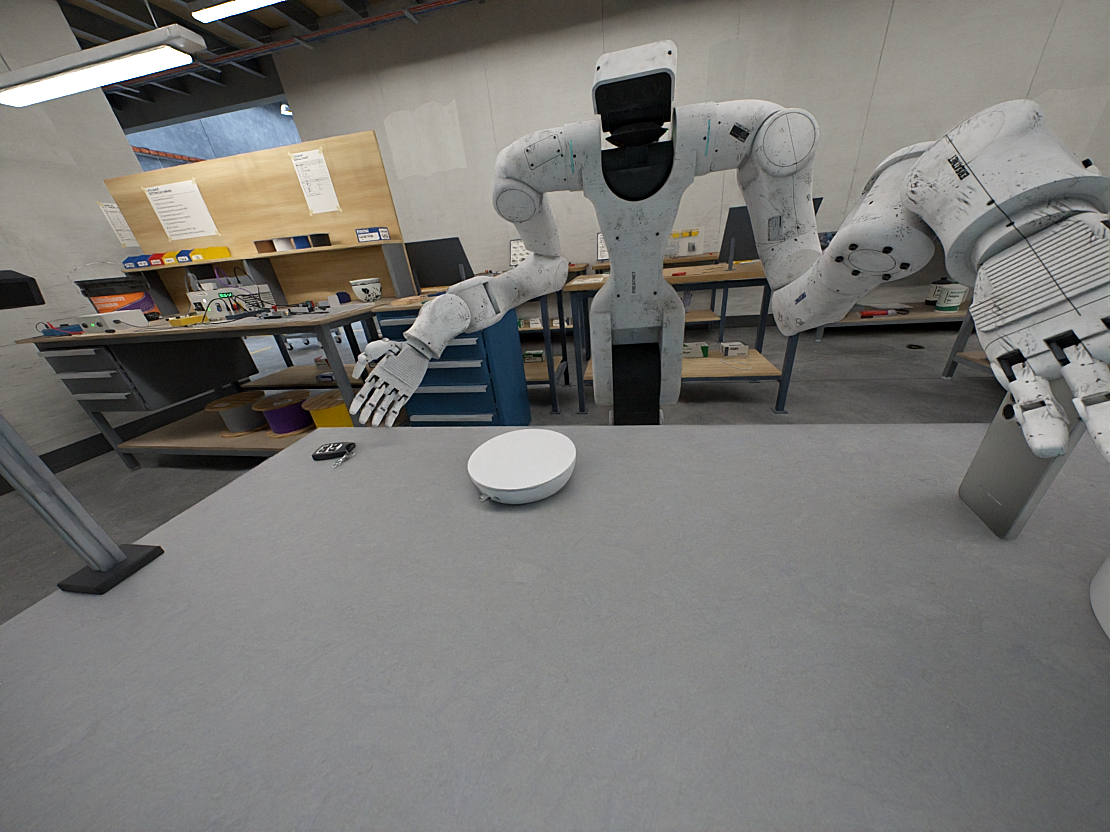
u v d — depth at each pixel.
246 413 2.207
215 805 0.220
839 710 0.235
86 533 0.385
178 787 0.230
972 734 0.218
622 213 0.636
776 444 0.525
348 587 0.361
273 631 0.324
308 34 3.381
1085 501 0.376
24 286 0.341
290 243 2.127
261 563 0.402
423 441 0.635
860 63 3.108
